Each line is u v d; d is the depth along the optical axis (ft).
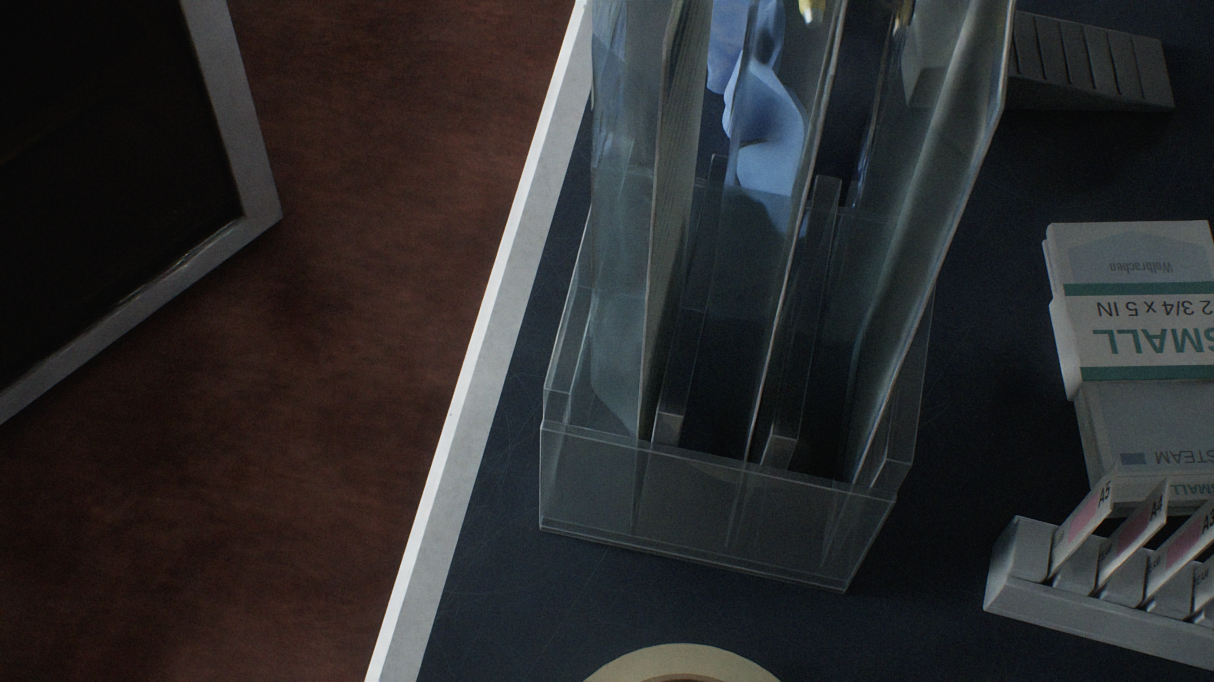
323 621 4.737
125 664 4.645
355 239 5.371
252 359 5.136
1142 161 2.228
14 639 4.662
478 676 1.831
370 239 5.374
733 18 2.153
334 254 5.338
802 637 1.873
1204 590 1.766
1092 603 1.803
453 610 1.866
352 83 5.677
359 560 4.834
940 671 1.863
